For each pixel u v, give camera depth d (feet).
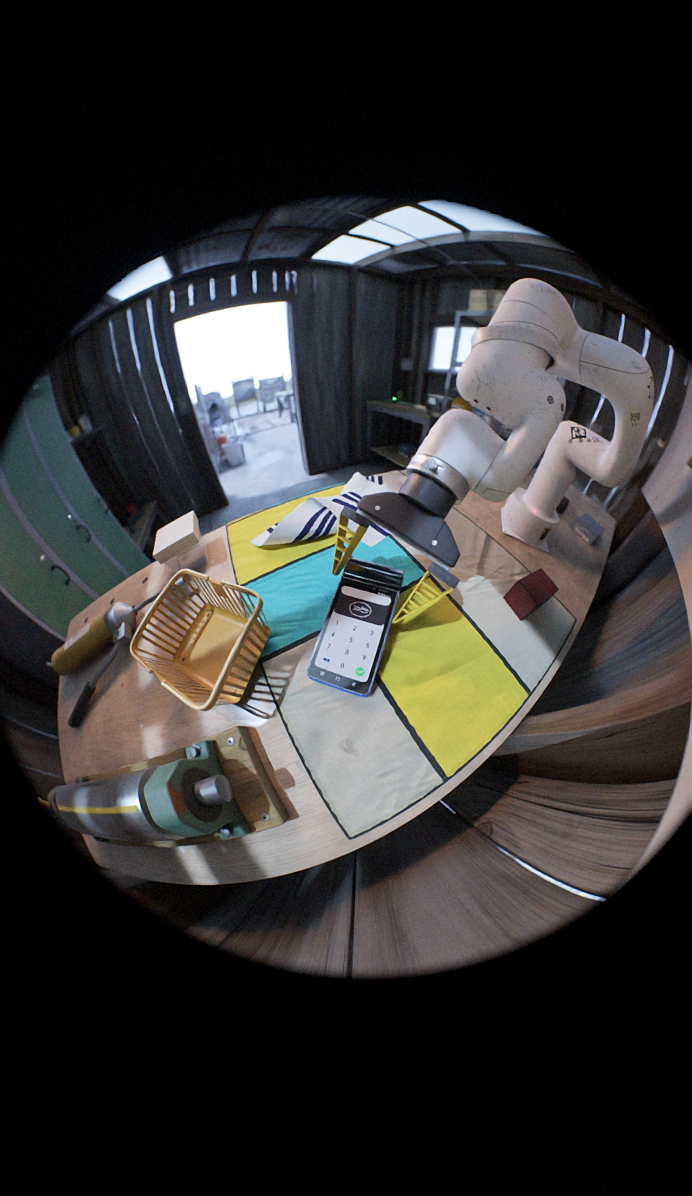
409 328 4.399
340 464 8.312
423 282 2.528
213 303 1.601
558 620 0.959
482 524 1.447
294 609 0.981
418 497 0.680
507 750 0.700
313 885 0.406
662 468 0.645
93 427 1.930
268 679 0.777
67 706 0.405
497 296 1.389
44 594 0.677
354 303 3.209
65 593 1.030
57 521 0.909
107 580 1.934
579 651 1.236
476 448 0.579
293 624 0.934
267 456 9.720
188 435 4.227
